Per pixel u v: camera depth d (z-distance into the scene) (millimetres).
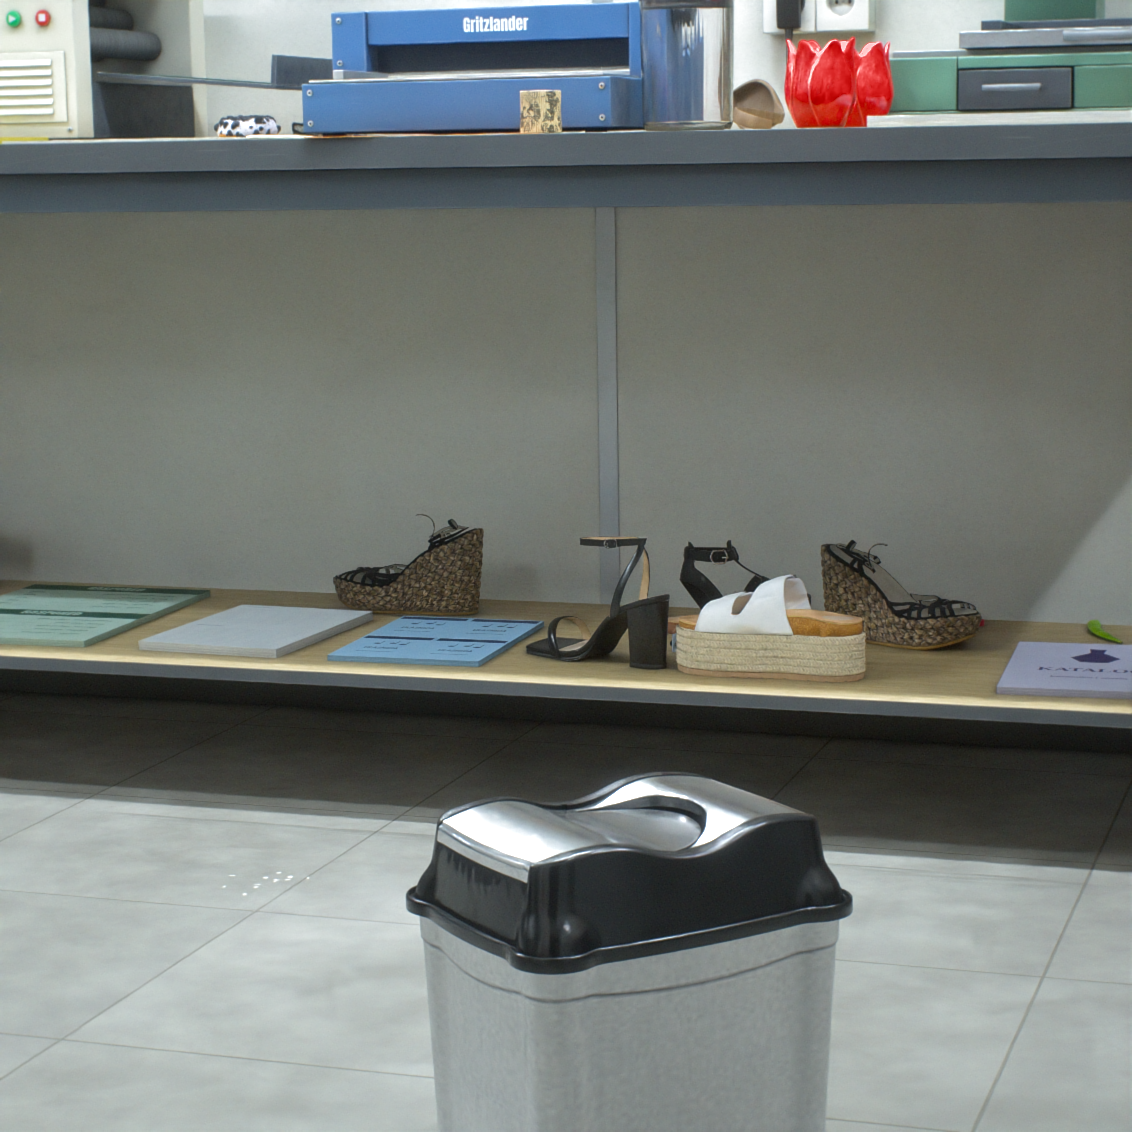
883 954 2751
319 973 2718
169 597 3839
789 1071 1881
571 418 3831
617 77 3209
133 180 3241
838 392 3697
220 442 4019
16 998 2652
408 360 3899
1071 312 3576
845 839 3215
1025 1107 2305
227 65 3917
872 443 3693
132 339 4039
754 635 3214
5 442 4140
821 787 3480
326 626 3561
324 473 3972
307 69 3545
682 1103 1830
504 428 3867
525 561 3890
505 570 3902
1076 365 3585
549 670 3293
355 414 3940
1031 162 2889
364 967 2736
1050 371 3598
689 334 3754
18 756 3740
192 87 3810
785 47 3644
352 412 3941
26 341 4099
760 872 1840
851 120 3076
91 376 4072
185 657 3419
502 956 1783
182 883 3066
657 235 3746
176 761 3693
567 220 3785
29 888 3056
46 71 3486
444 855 1873
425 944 1905
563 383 3826
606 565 3848
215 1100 2355
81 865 3152
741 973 1840
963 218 3603
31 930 2888
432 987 1904
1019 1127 2258
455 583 3687
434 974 1900
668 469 3796
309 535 3996
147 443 4060
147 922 2911
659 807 1979
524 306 3827
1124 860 3099
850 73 2963
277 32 3883
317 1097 2358
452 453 3900
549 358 3827
